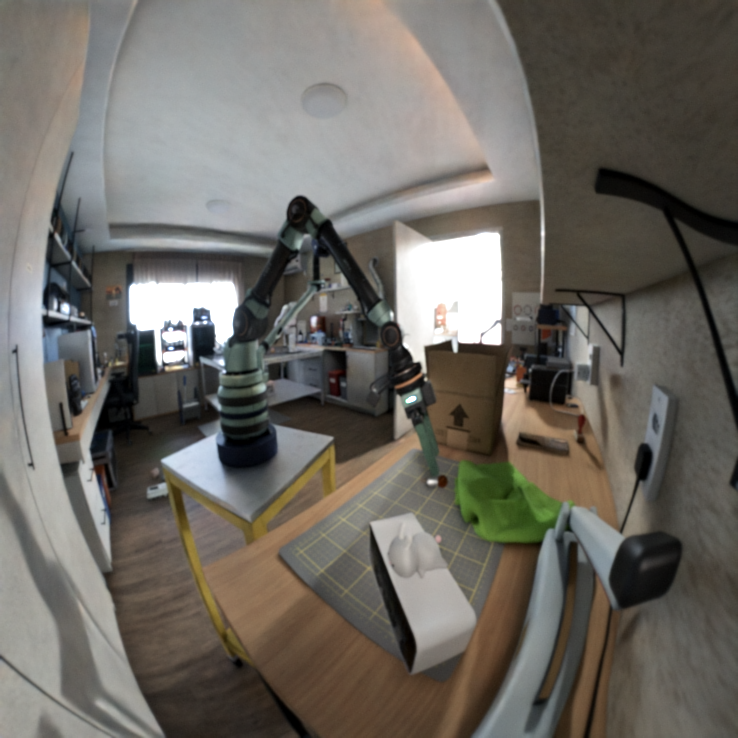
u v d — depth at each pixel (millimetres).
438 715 121
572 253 210
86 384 1435
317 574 318
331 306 4885
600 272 253
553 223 152
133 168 1686
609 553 78
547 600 164
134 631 593
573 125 53
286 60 1131
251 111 1550
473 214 2918
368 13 811
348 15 829
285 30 893
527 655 118
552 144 71
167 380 3624
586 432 610
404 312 2870
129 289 3408
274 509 499
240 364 601
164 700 315
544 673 85
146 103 1024
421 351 3259
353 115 1733
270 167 2417
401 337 480
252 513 435
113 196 1952
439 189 2602
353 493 510
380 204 3177
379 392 518
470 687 142
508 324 2778
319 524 419
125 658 348
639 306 268
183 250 4032
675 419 101
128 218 2636
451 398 662
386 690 163
